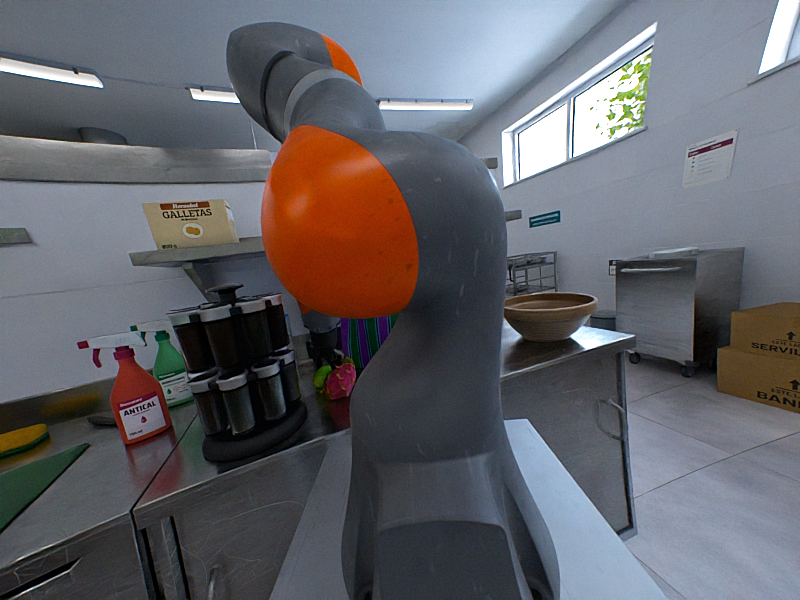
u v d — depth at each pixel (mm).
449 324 266
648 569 1095
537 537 284
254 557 642
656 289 2181
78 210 894
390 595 209
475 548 198
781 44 2023
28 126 3043
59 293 903
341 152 213
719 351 1975
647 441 1644
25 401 894
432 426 245
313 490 438
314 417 682
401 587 208
